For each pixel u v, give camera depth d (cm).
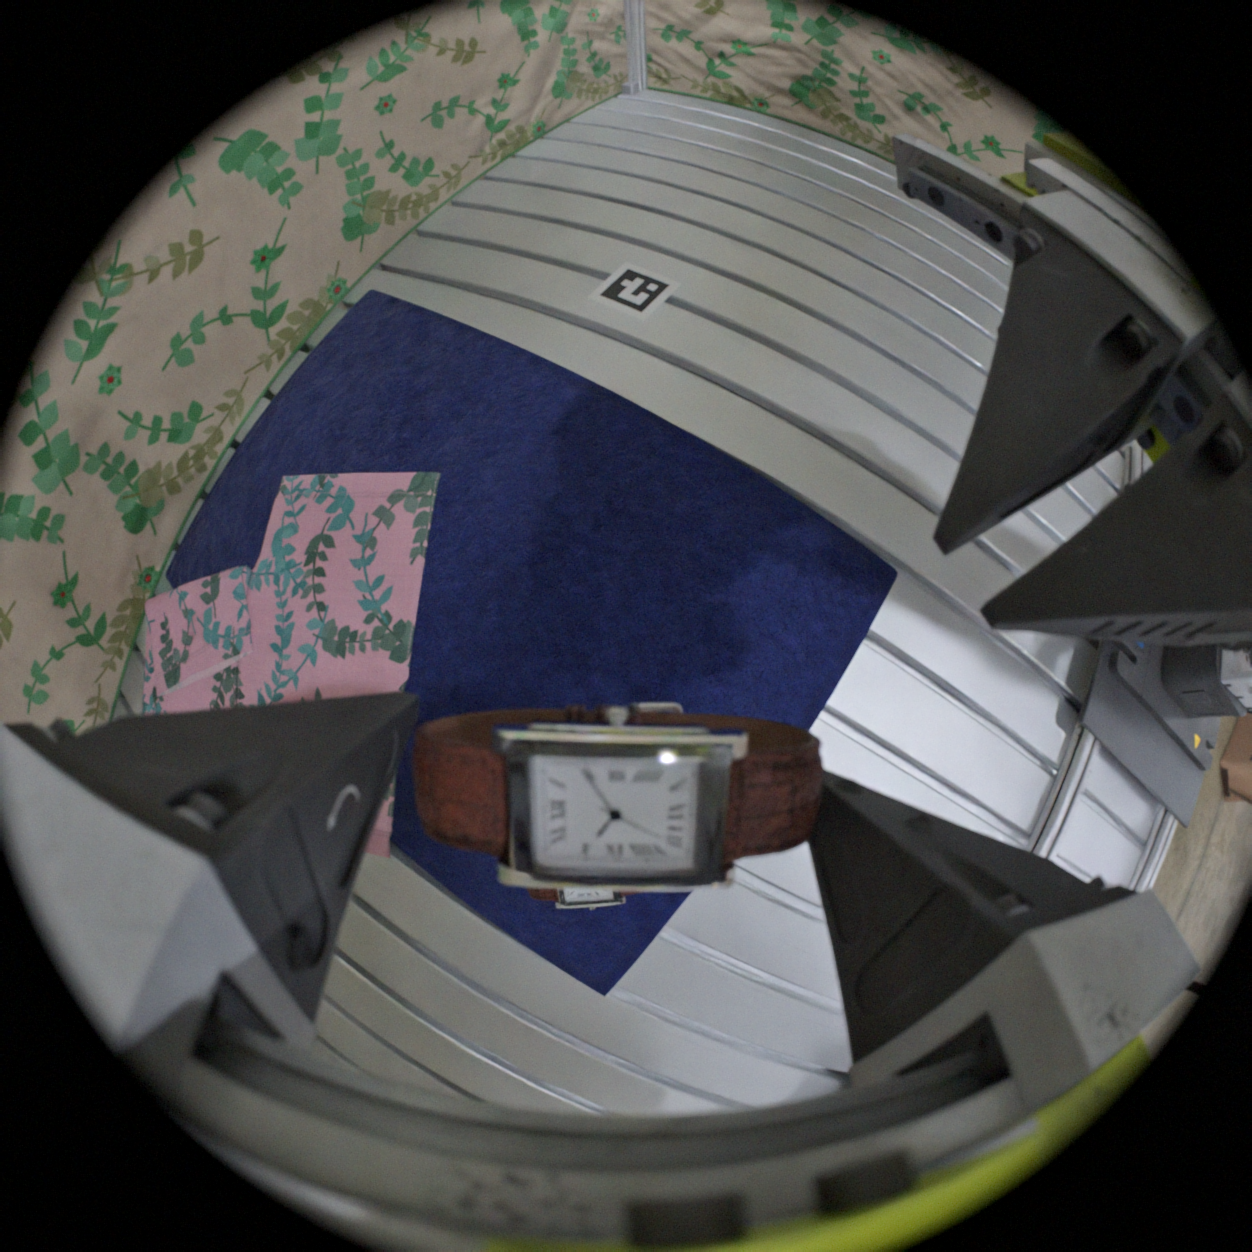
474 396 32.6
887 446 31.4
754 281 33.9
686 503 30.9
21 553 16.1
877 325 33.0
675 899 27.7
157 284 17.5
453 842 7.4
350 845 6.3
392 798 28.9
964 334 32.8
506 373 32.7
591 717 10.6
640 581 30.3
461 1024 27.1
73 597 23.0
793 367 32.5
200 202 15.7
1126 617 5.1
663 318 33.4
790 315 33.2
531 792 7.0
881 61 22.9
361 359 33.8
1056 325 5.3
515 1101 25.9
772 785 7.4
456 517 31.3
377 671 29.9
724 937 27.6
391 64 17.8
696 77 36.3
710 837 7.1
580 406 32.1
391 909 28.4
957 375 32.2
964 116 24.3
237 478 32.9
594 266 34.5
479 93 27.3
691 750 7.0
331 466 32.4
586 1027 26.9
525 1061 26.5
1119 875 26.0
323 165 22.4
